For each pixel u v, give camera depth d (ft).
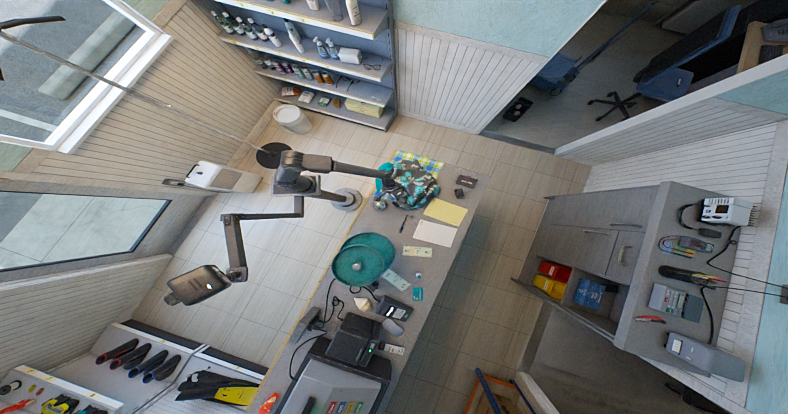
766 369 2.323
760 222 2.846
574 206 4.791
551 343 5.341
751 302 2.608
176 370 4.848
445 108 5.515
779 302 2.393
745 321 2.582
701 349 2.378
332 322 2.641
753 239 2.843
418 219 2.891
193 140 4.838
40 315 3.886
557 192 6.111
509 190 6.125
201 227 5.940
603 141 4.922
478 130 6.166
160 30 3.560
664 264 2.890
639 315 2.766
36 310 3.801
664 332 2.725
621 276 3.201
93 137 3.427
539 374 5.207
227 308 5.525
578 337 5.366
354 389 2.061
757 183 3.056
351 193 5.884
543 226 5.694
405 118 6.588
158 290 5.615
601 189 5.553
